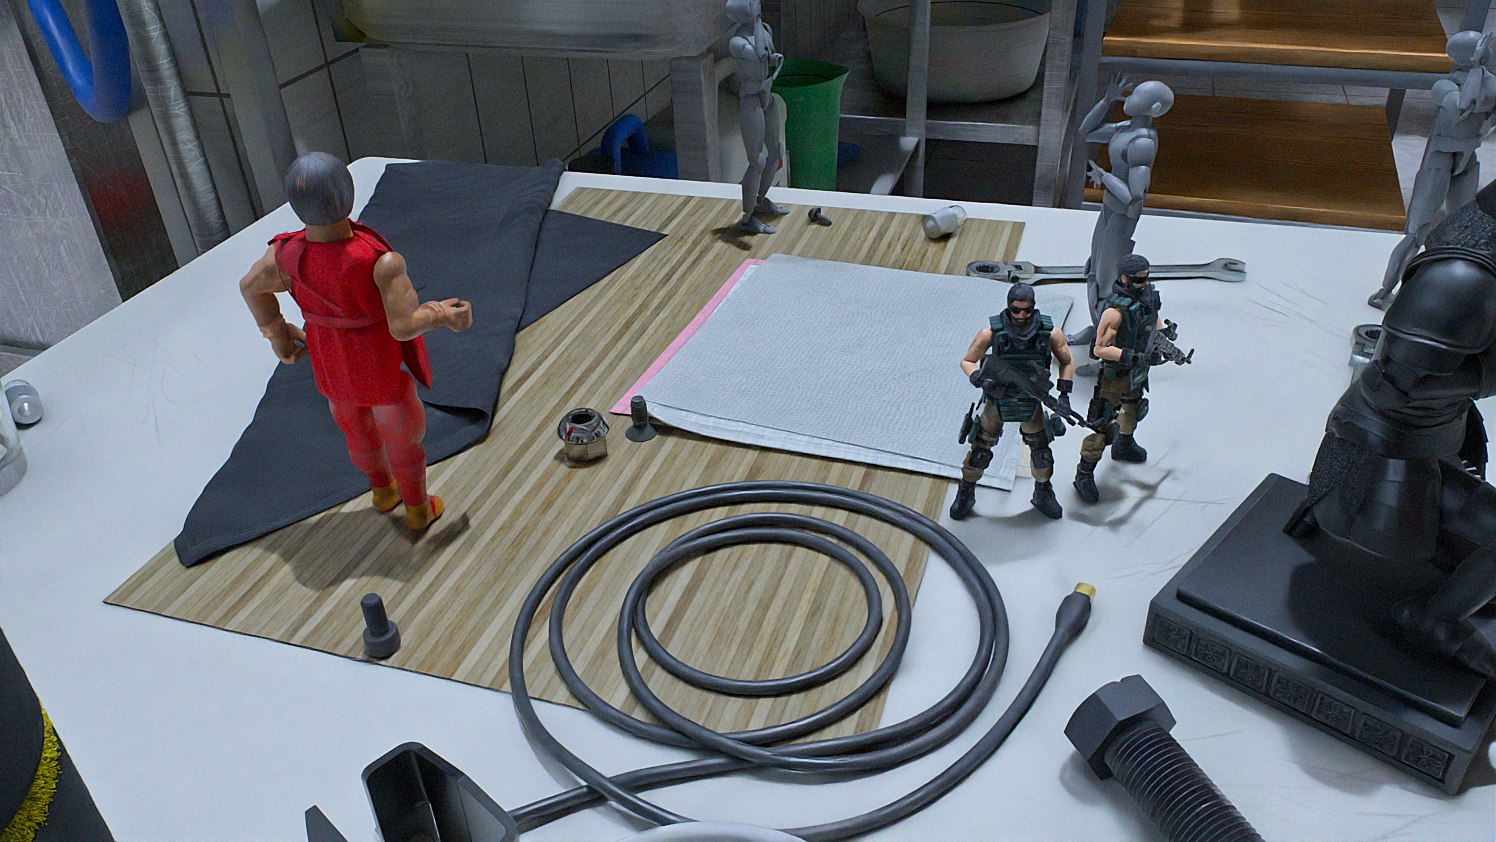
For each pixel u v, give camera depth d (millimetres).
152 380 620
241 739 403
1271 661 381
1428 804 356
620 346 624
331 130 1084
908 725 386
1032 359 440
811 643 426
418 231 765
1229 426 534
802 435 537
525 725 401
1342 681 371
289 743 400
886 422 541
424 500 491
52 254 1498
